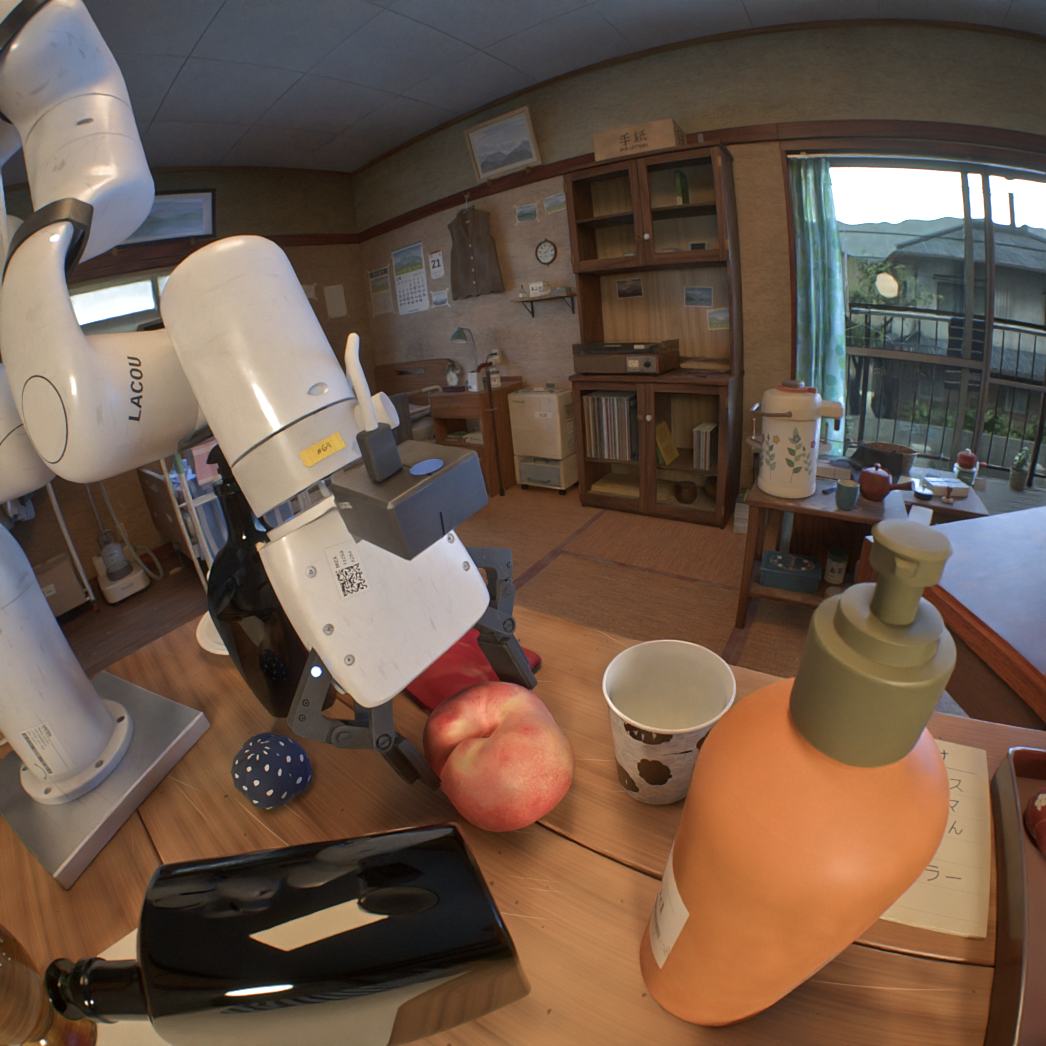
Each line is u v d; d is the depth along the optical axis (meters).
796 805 0.085
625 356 2.061
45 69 0.108
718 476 2.025
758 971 0.092
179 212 2.101
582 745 0.313
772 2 1.103
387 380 3.578
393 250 3.125
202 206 2.202
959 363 1.540
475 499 0.175
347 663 0.212
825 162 1.499
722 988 0.105
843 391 1.889
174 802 0.262
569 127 2.080
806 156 1.545
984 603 0.528
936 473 1.519
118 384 0.166
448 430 2.987
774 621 1.454
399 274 3.183
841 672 0.081
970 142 1.042
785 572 1.337
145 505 2.384
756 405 1.319
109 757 0.262
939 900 0.141
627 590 1.759
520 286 2.676
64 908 0.156
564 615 1.659
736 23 1.317
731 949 0.095
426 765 0.236
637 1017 0.141
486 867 0.231
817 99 1.367
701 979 0.111
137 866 0.205
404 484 0.156
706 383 1.884
